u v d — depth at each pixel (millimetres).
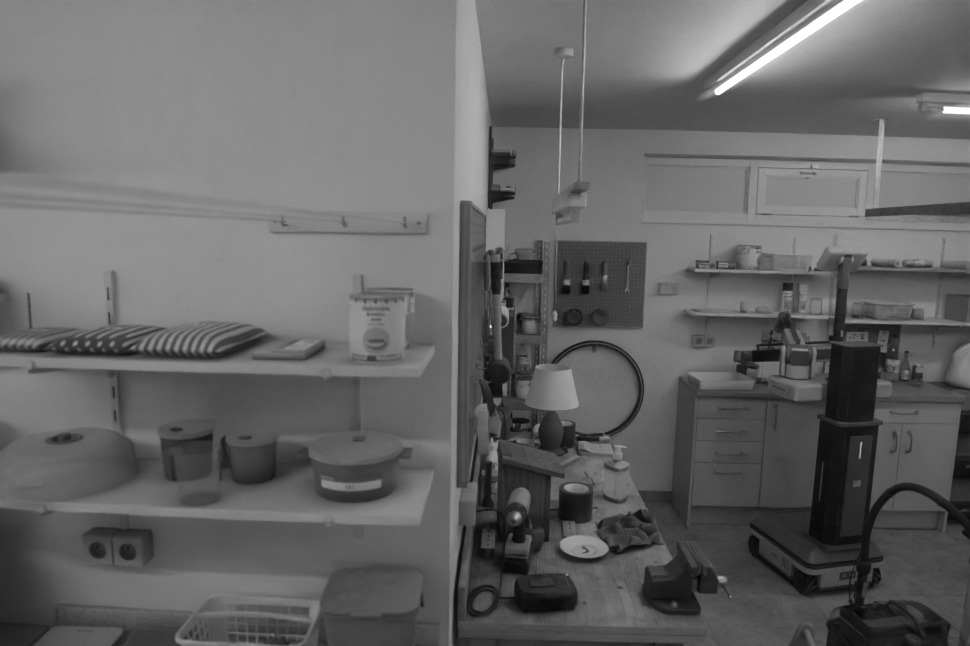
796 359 3495
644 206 4578
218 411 1450
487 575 1832
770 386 3580
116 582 1512
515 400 3797
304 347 1229
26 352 1215
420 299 1405
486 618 1622
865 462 3344
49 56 1360
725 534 4148
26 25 1353
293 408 1444
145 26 1347
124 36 1351
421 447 1447
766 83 2953
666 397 4565
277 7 1335
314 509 1206
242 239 1399
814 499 3470
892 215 3478
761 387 4232
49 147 1385
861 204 4527
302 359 1194
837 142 4309
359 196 1380
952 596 3402
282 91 1357
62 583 1517
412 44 1337
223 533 1487
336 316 1415
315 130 1365
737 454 4116
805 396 3388
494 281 1641
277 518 1192
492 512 2254
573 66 2754
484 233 2635
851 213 4537
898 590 3469
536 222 4437
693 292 4466
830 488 3362
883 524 4230
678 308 4483
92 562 1460
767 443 4146
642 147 4353
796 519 3751
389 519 1186
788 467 4162
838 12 1759
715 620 3196
